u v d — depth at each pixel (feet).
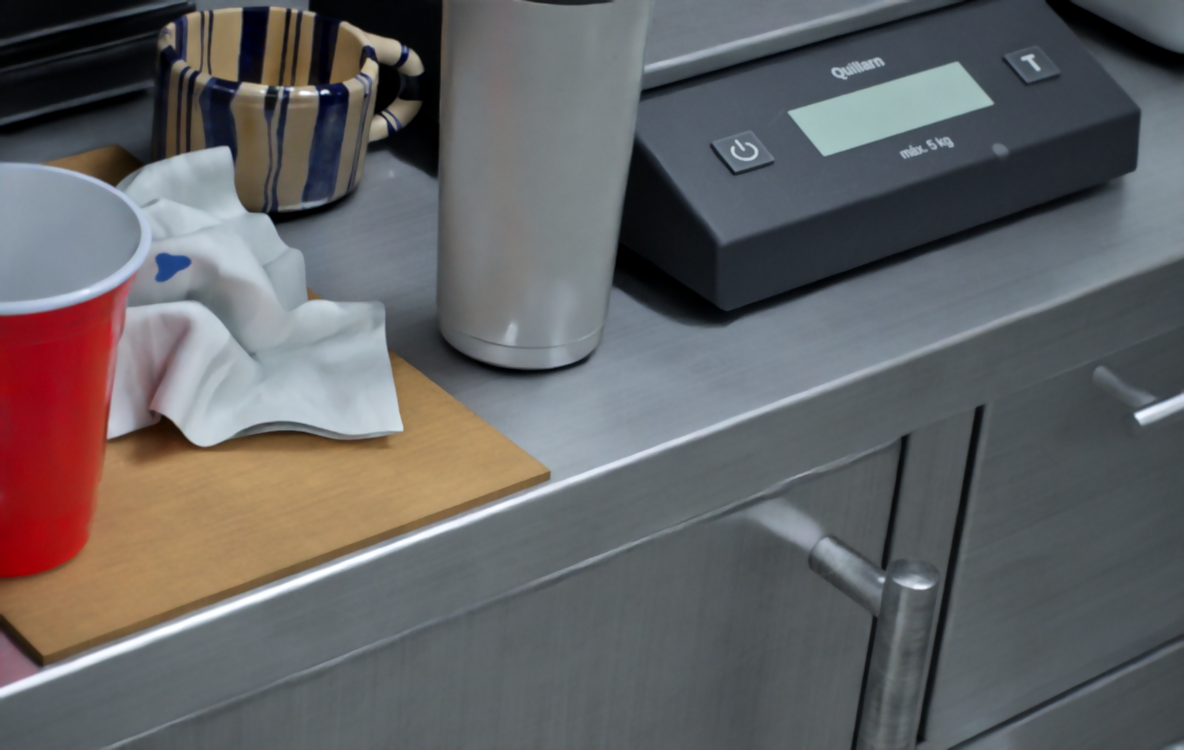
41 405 3.184
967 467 4.346
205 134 4.011
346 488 3.533
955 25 4.349
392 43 4.223
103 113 4.330
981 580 4.473
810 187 4.027
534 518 3.595
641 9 3.589
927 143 4.161
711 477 3.776
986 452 4.324
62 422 3.215
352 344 3.775
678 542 3.916
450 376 3.792
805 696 4.268
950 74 4.271
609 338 3.903
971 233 4.233
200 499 3.489
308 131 4.026
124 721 3.309
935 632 4.473
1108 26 4.889
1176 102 4.663
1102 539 4.641
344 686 3.629
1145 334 4.266
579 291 3.761
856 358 3.911
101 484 3.498
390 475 3.564
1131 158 4.385
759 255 3.953
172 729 3.476
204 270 3.592
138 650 3.272
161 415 3.575
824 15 4.225
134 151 4.238
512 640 3.792
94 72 4.275
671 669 4.034
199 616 3.319
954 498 4.338
